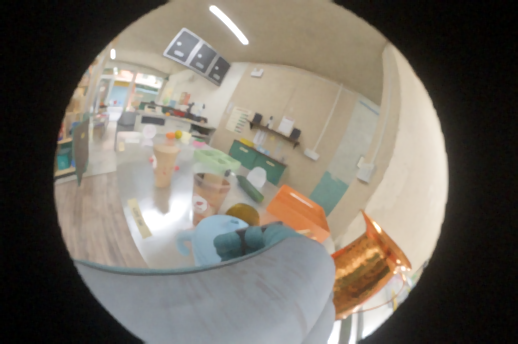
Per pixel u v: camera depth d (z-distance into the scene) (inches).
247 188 18.29
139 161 11.72
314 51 32.02
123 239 19.00
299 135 65.94
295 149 71.27
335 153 59.78
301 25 15.79
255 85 73.90
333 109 53.91
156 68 93.72
